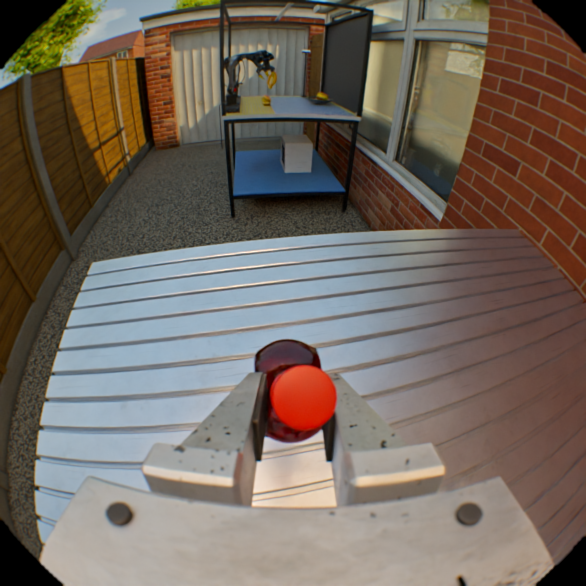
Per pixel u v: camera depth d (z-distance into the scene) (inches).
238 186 96.36
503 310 20.96
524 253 27.93
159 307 19.52
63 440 11.66
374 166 86.30
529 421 13.78
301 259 24.10
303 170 107.30
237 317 19.30
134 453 12.15
